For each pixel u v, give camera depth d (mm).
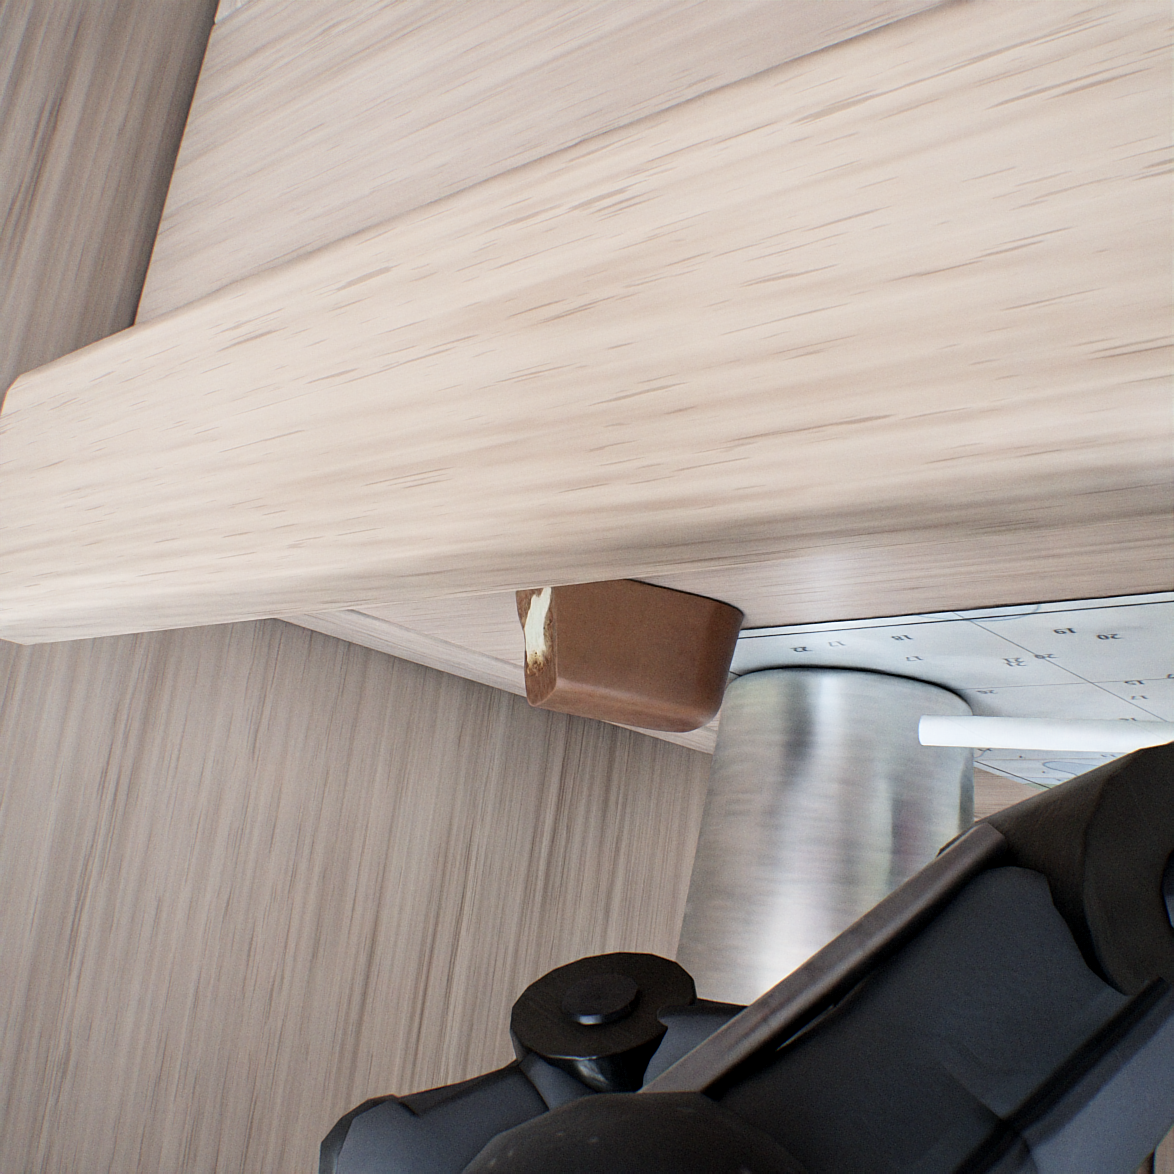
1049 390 77
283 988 239
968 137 86
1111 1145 52
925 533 90
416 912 263
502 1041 276
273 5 226
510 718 286
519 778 286
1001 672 210
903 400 83
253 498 131
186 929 227
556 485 102
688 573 180
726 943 211
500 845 281
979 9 88
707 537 97
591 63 161
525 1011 87
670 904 318
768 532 94
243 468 134
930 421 82
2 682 207
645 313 101
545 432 105
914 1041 53
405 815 263
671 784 322
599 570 109
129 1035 217
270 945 238
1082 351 76
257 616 143
